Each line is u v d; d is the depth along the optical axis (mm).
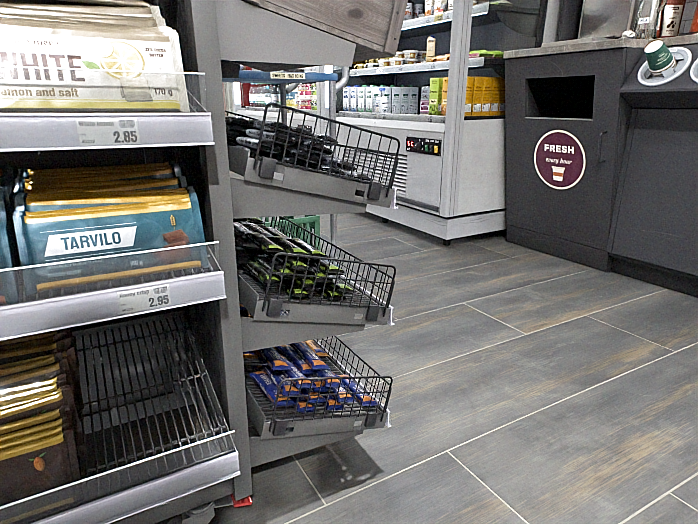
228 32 664
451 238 2541
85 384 984
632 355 1513
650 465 1068
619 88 1923
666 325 1713
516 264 2328
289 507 952
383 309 913
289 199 773
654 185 1960
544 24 2454
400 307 1849
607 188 2091
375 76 3513
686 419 1220
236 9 662
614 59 1907
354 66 3395
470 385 1350
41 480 639
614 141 2003
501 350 1537
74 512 653
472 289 2024
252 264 894
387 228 2969
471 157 2445
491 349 1543
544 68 2173
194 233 664
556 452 1101
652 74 1837
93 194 648
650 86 1831
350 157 3200
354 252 2508
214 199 694
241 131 932
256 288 859
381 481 1015
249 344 809
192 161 795
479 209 2570
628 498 981
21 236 580
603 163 2072
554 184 2312
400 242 2682
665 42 1873
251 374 968
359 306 876
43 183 658
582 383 1364
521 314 1792
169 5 763
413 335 1632
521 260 2385
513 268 2274
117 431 1170
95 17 595
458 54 2234
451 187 2426
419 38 3312
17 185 648
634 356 1508
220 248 717
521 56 2244
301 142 818
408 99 3258
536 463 1068
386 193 841
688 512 952
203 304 899
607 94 1970
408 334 1639
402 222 2837
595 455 1094
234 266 735
